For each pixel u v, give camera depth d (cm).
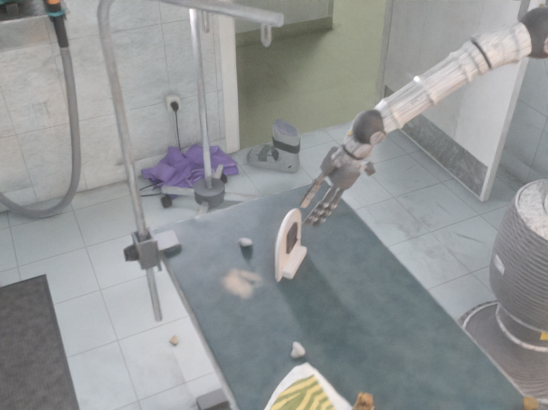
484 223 288.0
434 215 292.8
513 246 169.1
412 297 153.8
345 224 176.5
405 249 273.8
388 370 136.4
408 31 319.8
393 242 277.5
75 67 269.8
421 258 269.1
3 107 266.2
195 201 301.7
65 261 268.0
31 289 253.5
